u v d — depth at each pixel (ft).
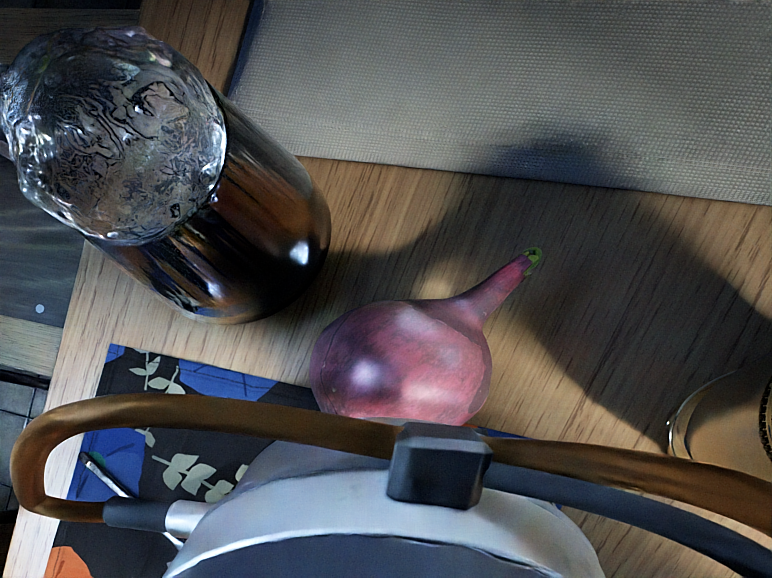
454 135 0.781
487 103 0.761
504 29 0.741
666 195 0.734
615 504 0.220
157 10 0.897
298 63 0.822
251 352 0.946
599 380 0.794
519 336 0.816
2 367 4.063
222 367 0.966
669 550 0.802
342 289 0.882
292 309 0.912
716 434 0.587
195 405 0.264
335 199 0.862
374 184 0.842
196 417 0.265
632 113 0.713
